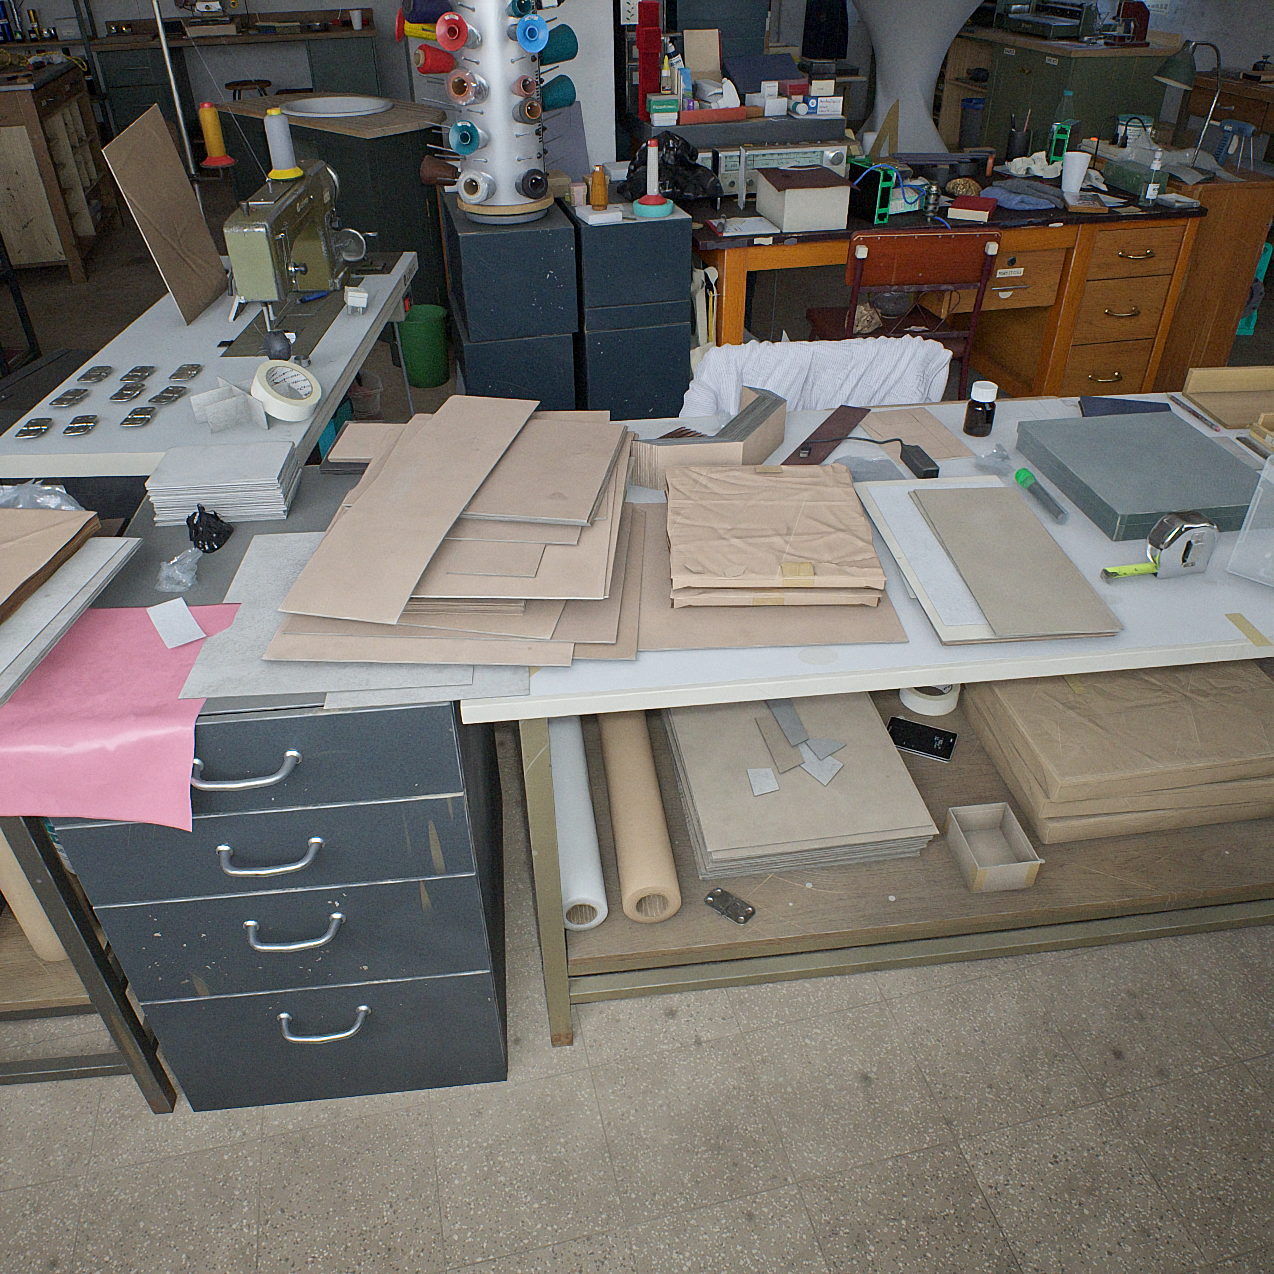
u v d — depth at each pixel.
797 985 1.728
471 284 2.602
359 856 1.267
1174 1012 1.672
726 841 1.598
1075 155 3.086
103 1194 1.446
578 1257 1.378
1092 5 5.814
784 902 1.594
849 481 1.459
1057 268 3.016
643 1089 1.578
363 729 1.152
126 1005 1.415
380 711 1.141
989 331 3.545
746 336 3.212
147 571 1.376
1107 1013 1.673
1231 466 1.498
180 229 2.203
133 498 1.734
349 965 1.385
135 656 1.219
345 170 3.731
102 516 1.754
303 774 1.181
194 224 2.269
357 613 1.136
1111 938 1.647
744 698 1.177
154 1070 1.490
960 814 1.682
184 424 1.767
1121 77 5.708
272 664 1.199
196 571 1.375
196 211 2.286
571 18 2.856
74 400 1.839
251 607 1.298
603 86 2.976
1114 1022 1.660
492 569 1.214
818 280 4.910
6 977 1.393
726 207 2.975
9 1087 1.580
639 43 2.908
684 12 3.202
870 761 1.742
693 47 3.250
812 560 1.289
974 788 1.792
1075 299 3.060
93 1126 1.530
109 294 4.885
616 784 1.700
